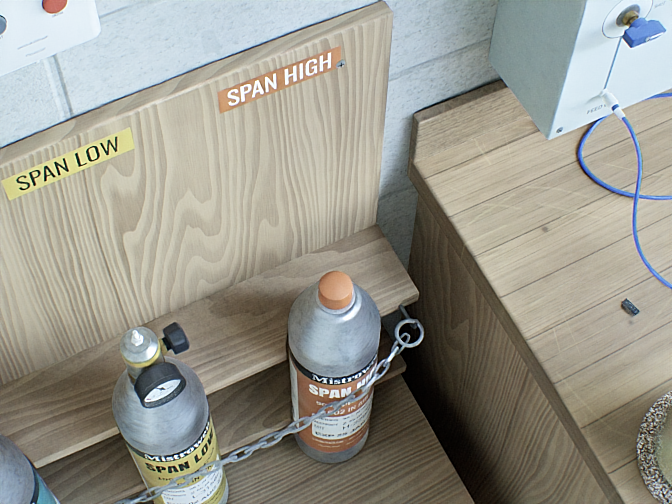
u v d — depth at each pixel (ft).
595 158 3.638
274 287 3.672
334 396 3.571
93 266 3.184
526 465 3.923
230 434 4.026
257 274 3.696
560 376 3.231
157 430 3.182
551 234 3.484
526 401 3.674
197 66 2.785
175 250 3.329
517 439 3.909
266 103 2.943
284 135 3.107
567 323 3.322
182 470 3.448
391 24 2.913
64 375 3.502
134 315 3.530
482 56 3.375
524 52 3.126
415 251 4.183
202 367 3.522
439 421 4.798
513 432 3.922
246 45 2.809
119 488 3.912
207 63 2.795
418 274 4.260
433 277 4.102
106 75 2.646
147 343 2.922
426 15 3.065
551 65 3.005
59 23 2.240
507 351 3.665
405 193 3.867
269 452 4.207
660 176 3.603
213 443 3.549
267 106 2.956
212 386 3.498
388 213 3.929
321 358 3.347
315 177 3.369
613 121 3.719
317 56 2.876
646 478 3.046
